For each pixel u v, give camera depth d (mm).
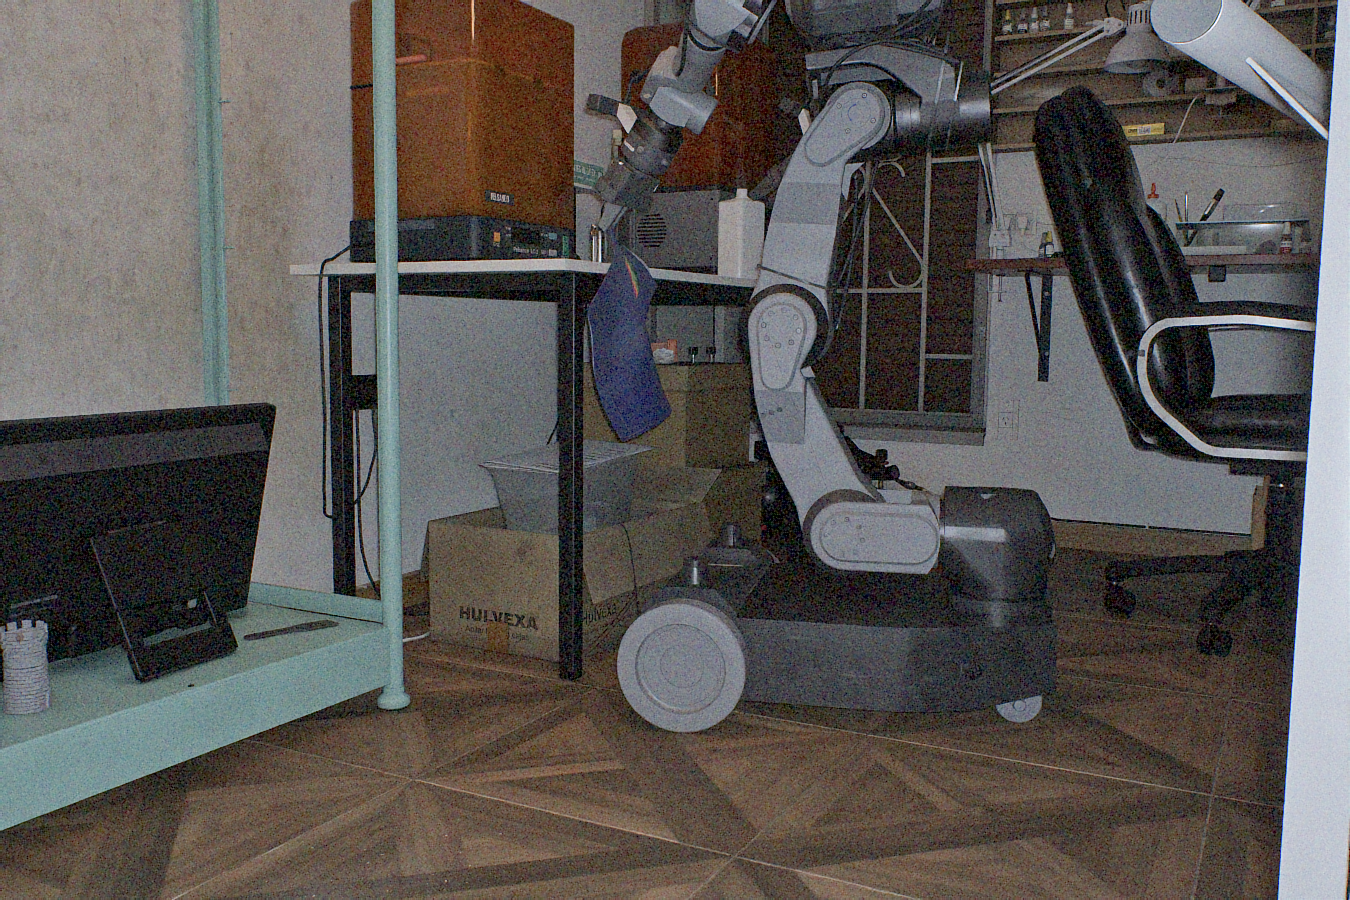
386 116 1792
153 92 1961
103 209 1892
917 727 1828
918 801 1539
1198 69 3140
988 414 3483
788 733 1795
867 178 3808
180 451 1701
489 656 2200
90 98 1861
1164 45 3000
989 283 3313
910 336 3813
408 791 1553
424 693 1973
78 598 1595
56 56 1807
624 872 1327
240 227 2138
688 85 1880
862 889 1293
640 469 2762
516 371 2919
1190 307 2187
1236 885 1312
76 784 1398
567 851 1379
